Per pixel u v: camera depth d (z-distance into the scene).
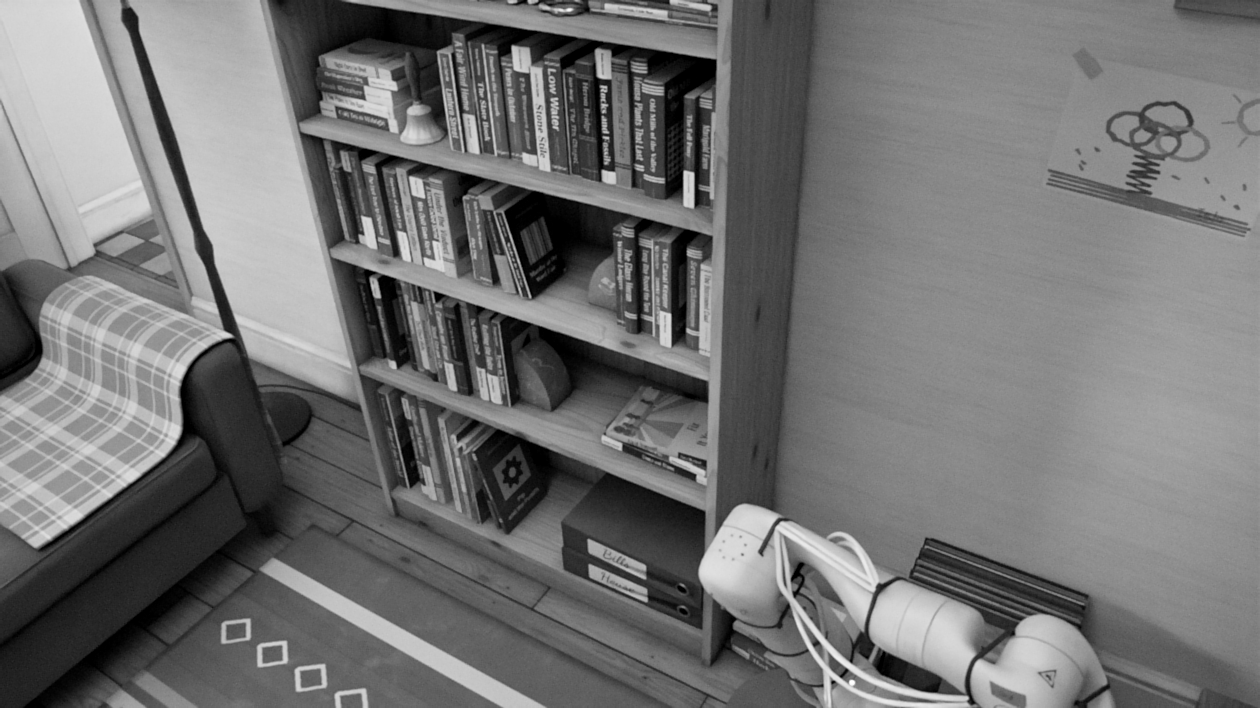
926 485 1.857
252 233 2.648
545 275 1.782
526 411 1.980
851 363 1.795
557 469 2.417
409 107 1.718
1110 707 0.789
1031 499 1.742
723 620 2.004
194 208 2.304
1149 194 1.347
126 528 1.895
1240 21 1.174
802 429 1.950
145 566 1.993
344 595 2.201
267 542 2.350
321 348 2.765
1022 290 1.533
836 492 1.995
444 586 2.224
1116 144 1.335
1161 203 1.345
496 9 1.406
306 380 2.890
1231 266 1.339
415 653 2.063
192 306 3.044
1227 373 1.424
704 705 1.947
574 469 2.383
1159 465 1.567
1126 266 1.421
